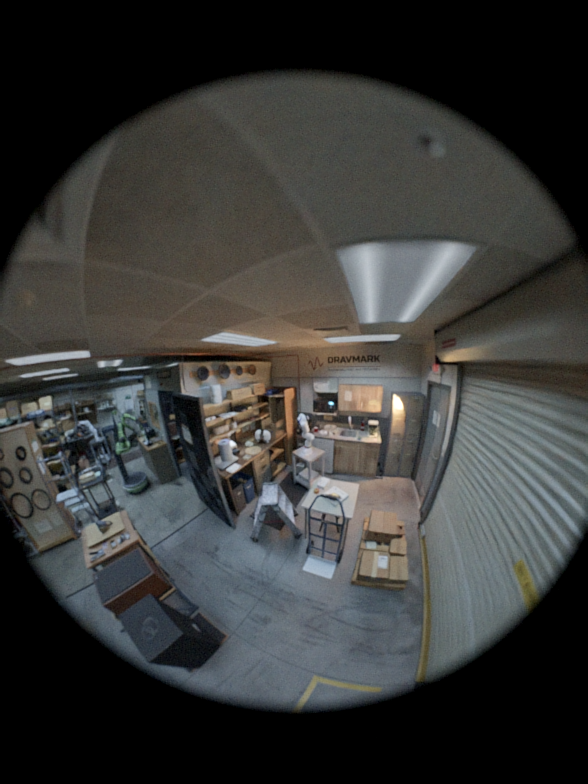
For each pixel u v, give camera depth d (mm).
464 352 839
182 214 209
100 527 546
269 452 2963
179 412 1936
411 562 1054
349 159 116
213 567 1158
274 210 271
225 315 1076
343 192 208
